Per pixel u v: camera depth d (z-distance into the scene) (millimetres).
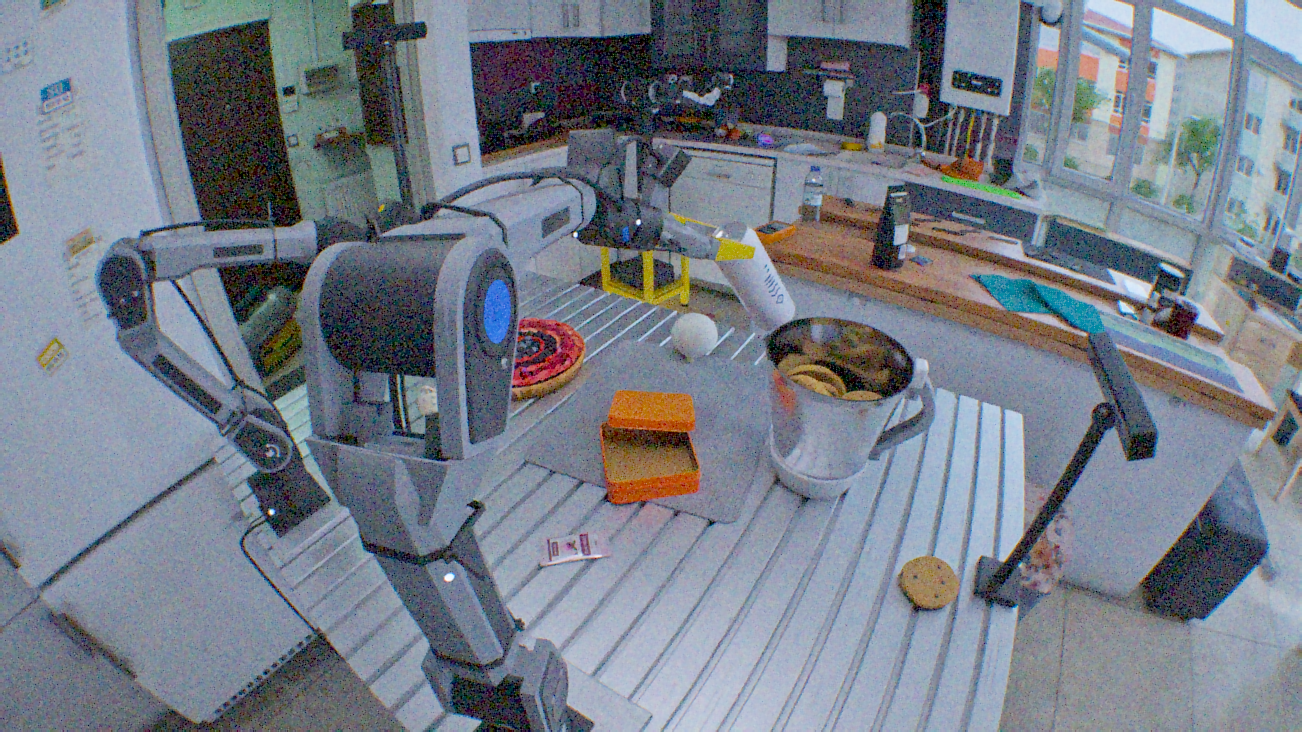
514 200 296
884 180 2063
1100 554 1071
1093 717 777
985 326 1051
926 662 414
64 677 426
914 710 371
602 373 878
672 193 2736
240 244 422
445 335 172
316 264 183
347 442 203
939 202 1959
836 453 559
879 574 519
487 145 2288
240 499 590
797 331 653
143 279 330
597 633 474
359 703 963
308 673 1003
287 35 2440
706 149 2561
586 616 492
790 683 417
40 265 384
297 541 529
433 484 174
